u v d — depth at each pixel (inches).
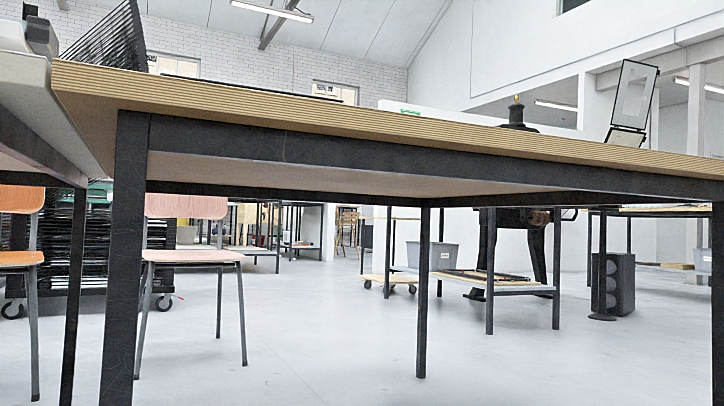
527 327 116.66
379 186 55.28
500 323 120.05
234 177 50.56
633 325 125.56
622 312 136.41
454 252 142.40
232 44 431.94
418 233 235.29
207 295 145.79
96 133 26.00
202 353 84.07
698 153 237.74
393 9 439.81
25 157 24.78
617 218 296.33
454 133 24.24
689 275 237.95
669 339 111.03
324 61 469.48
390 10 440.20
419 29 465.90
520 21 362.22
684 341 109.77
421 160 25.69
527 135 26.32
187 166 41.23
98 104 19.04
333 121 21.42
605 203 47.16
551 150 27.06
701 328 126.17
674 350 100.78
